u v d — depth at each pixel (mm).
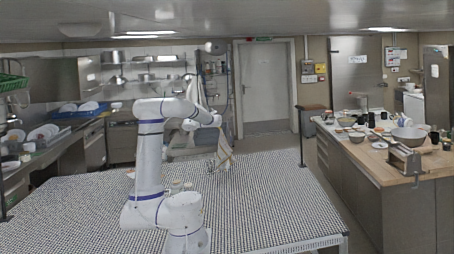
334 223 1725
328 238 1602
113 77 4697
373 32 6014
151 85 5067
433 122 4792
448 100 4436
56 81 3563
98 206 1975
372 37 5920
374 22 1522
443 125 4570
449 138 2807
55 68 3556
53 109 4393
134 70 4997
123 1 442
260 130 5800
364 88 5917
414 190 2338
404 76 6223
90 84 3901
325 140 3564
